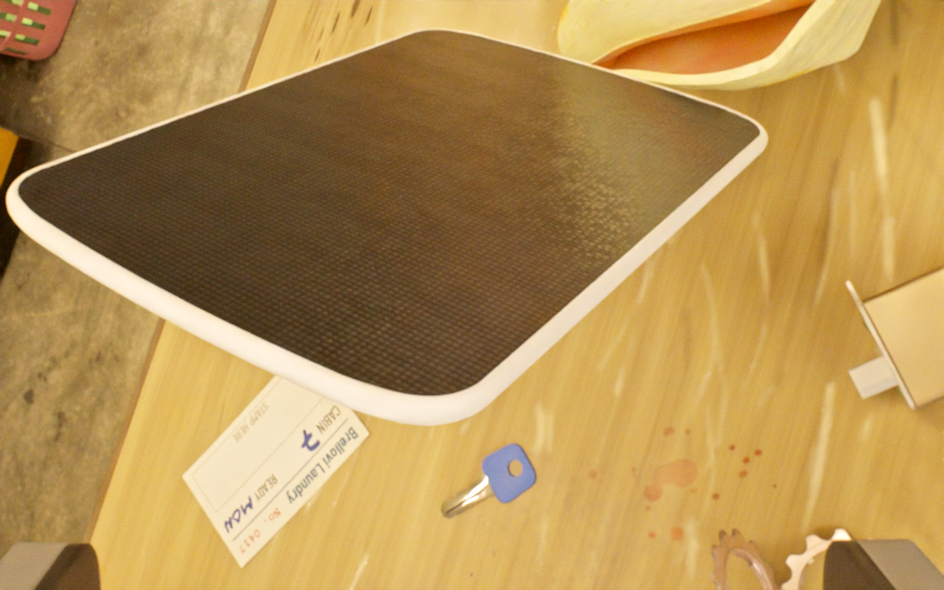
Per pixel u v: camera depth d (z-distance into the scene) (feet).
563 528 1.590
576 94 1.422
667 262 1.614
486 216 1.079
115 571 1.923
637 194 1.158
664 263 1.616
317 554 1.756
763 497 1.479
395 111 1.311
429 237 1.029
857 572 0.304
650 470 1.555
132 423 1.981
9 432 6.054
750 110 1.612
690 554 1.503
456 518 1.666
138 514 1.929
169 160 1.130
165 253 0.958
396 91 1.373
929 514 1.384
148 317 5.802
